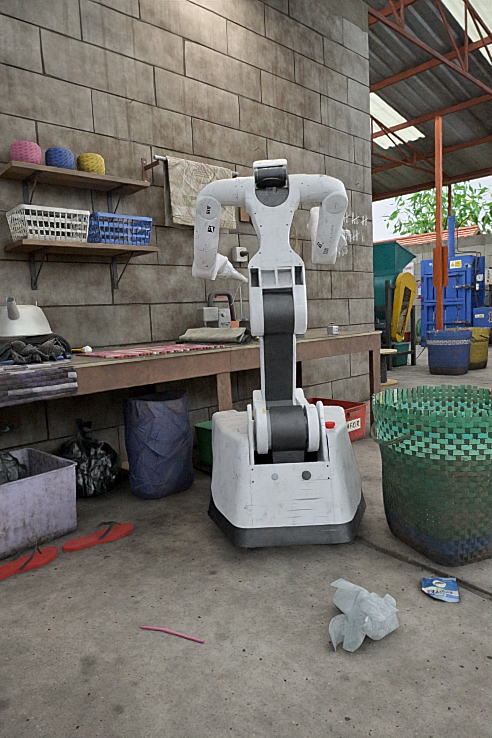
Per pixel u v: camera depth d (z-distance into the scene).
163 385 2.795
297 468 1.568
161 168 2.710
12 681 1.079
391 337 6.027
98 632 1.239
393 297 6.100
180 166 2.606
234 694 1.014
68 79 2.339
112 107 2.497
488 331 5.719
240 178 1.765
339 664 1.085
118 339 2.591
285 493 1.553
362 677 1.042
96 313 2.500
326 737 0.898
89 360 1.777
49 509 1.759
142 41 2.591
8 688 1.058
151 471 2.102
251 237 3.192
